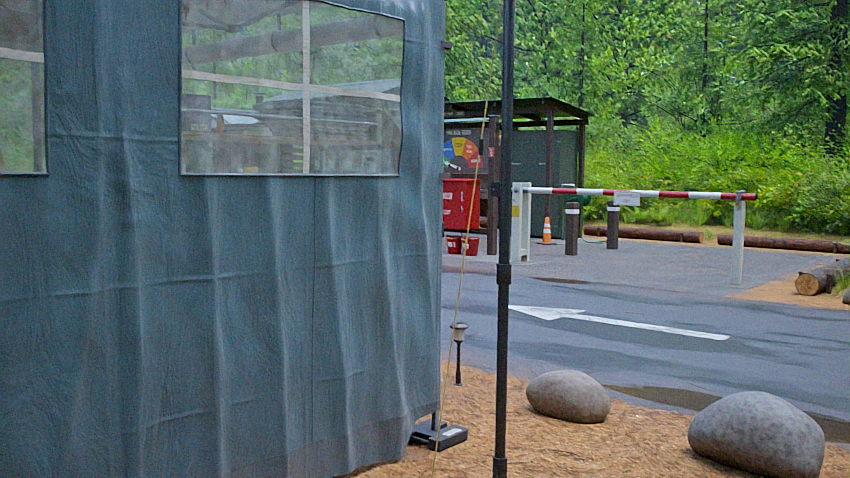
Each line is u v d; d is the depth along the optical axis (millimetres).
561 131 13887
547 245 12967
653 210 15193
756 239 13000
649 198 15736
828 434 3644
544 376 3905
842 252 12169
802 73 15425
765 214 14317
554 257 11147
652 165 17818
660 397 4224
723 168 15541
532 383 3943
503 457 1895
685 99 17960
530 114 14740
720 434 3159
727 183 14522
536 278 8911
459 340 4448
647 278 9030
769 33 16492
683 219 15066
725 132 18725
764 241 12906
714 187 15216
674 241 14019
